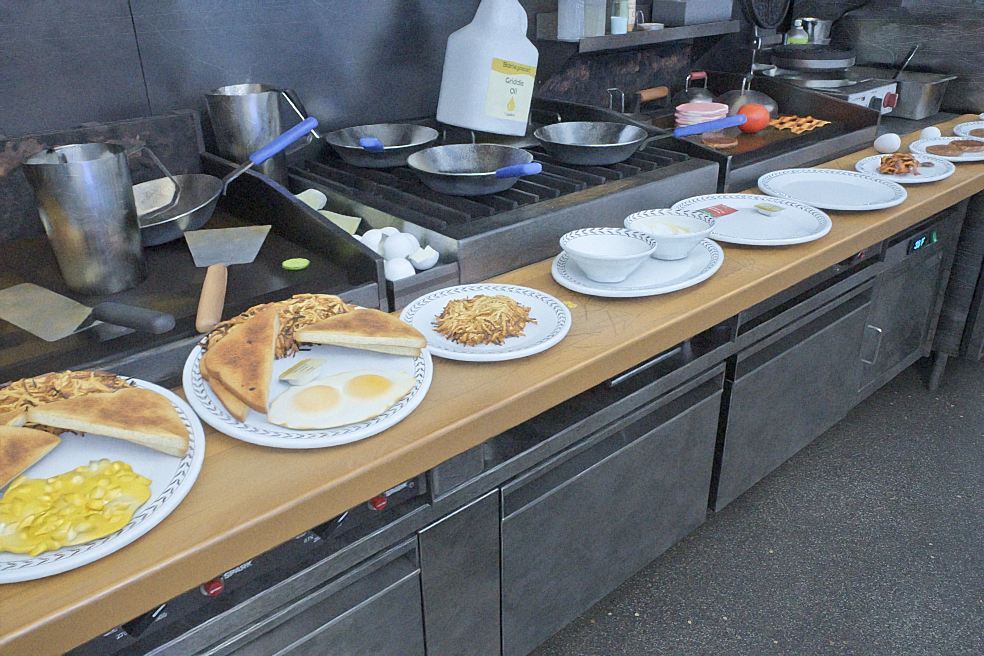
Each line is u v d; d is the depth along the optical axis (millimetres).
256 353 779
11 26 1160
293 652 1025
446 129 1668
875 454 2228
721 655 1605
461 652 1278
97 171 930
